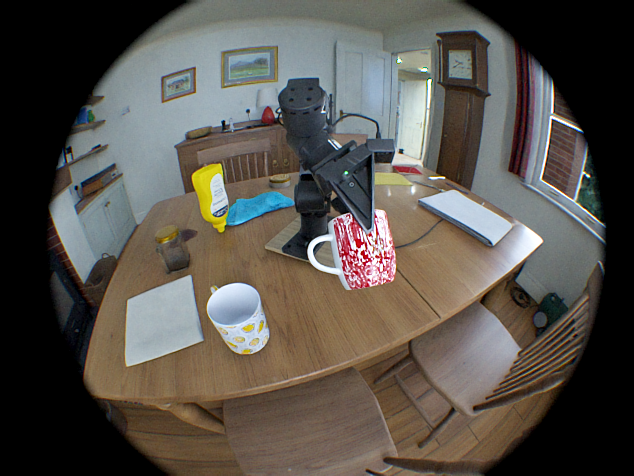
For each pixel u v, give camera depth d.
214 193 0.518
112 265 1.180
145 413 0.593
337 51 1.871
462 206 0.745
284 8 1.249
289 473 0.306
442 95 1.692
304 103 0.236
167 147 1.964
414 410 0.771
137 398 0.193
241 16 1.259
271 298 0.409
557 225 0.963
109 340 0.261
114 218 1.641
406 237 0.584
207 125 2.049
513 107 1.030
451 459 0.498
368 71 2.140
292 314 0.380
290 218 0.664
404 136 4.923
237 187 0.902
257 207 0.677
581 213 0.737
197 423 0.416
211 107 1.948
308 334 0.346
